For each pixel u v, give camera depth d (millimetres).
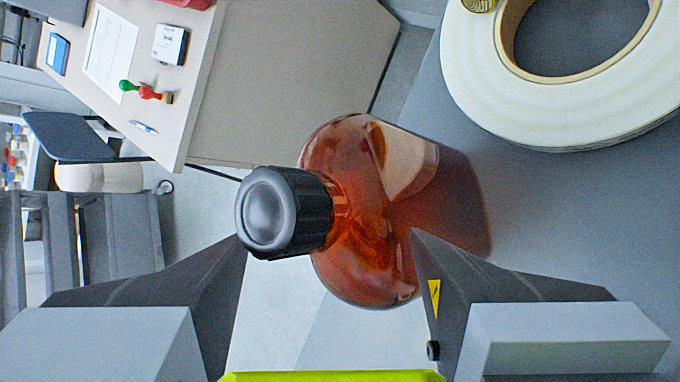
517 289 90
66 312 80
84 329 76
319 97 1111
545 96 222
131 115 940
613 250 233
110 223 1822
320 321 371
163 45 822
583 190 242
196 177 2023
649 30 192
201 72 774
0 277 1703
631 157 228
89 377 66
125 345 72
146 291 90
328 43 1040
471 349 83
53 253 1601
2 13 3678
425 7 1099
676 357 215
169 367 72
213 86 831
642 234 225
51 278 1846
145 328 76
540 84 224
